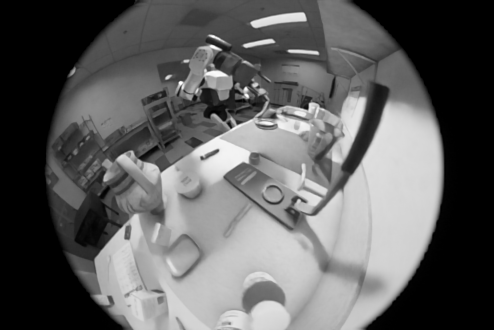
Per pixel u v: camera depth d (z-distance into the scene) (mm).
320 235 175
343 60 193
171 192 280
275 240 186
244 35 1292
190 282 117
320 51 1398
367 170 167
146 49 677
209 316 64
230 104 3412
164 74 3080
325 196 136
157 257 141
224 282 126
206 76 552
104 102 664
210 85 597
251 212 236
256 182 280
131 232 205
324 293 66
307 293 89
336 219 192
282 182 294
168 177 326
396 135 64
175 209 240
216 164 362
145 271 129
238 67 252
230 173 307
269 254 165
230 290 114
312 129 293
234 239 192
